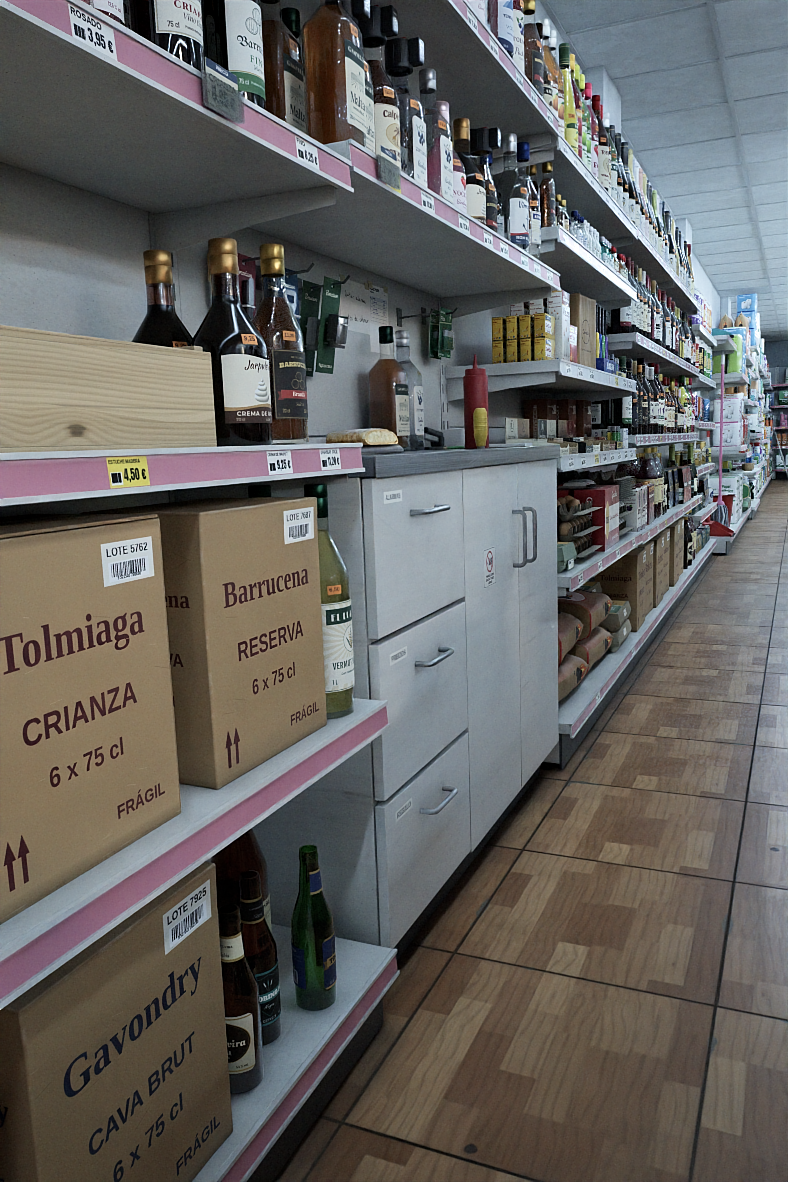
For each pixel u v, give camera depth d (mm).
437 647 1618
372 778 1431
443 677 1651
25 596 756
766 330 15364
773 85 4481
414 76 1893
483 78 1916
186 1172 968
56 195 1187
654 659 3772
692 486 5403
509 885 1900
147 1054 898
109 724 855
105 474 827
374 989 1348
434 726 1617
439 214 1554
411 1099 1290
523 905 1816
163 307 1142
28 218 1146
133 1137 882
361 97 1310
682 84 4430
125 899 832
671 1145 1190
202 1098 991
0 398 746
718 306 11208
